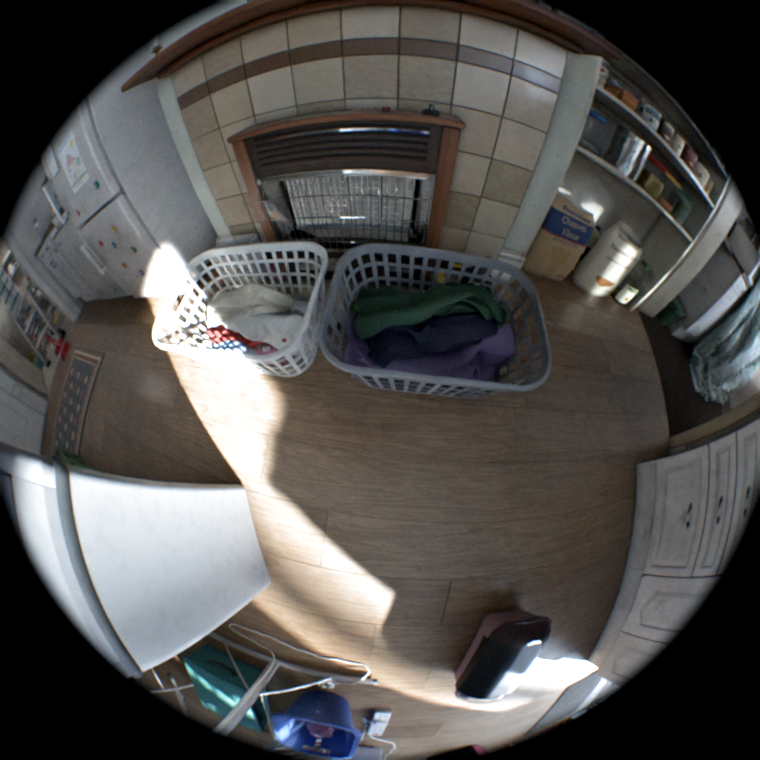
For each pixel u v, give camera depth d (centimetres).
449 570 55.8
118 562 12.5
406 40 20.2
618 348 87.2
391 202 69.0
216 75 21.9
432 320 69.6
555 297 98.0
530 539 57.9
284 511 63.4
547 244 84.1
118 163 27.9
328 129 41.2
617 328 92.4
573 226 72.6
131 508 21.3
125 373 81.3
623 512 55.7
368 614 49.5
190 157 51.0
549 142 40.7
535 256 92.6
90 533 10.3
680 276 59.7
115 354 86.0
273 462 69.6
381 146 45.7
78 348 88.6
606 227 82.5
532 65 17.6
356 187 65.2
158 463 65.9
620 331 91.7
